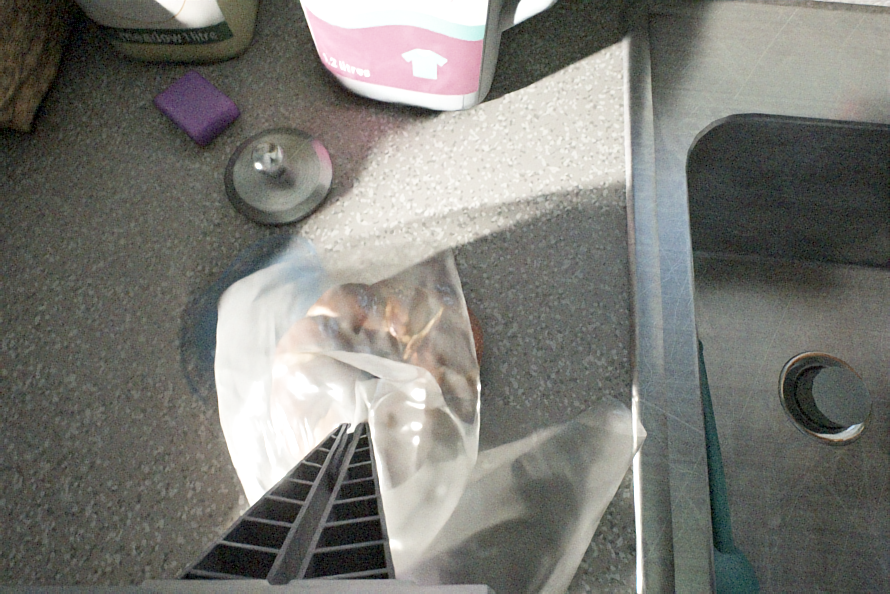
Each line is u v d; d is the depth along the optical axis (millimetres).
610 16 335
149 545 231
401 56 263
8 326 263
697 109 310
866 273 493
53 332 262
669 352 261
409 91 290
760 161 351
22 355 258
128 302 268
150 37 292
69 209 285
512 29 331
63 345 260
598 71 321
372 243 281
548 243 282
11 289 269
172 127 303
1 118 273
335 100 311
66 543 231
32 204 285
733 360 464
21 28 272
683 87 315
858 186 369
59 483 239
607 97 315
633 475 244
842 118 309
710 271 491
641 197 288
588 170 298
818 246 465
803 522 421
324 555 116
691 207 419
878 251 463
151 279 272
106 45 322
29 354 258
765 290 486
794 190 381
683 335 264
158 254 277
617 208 290
